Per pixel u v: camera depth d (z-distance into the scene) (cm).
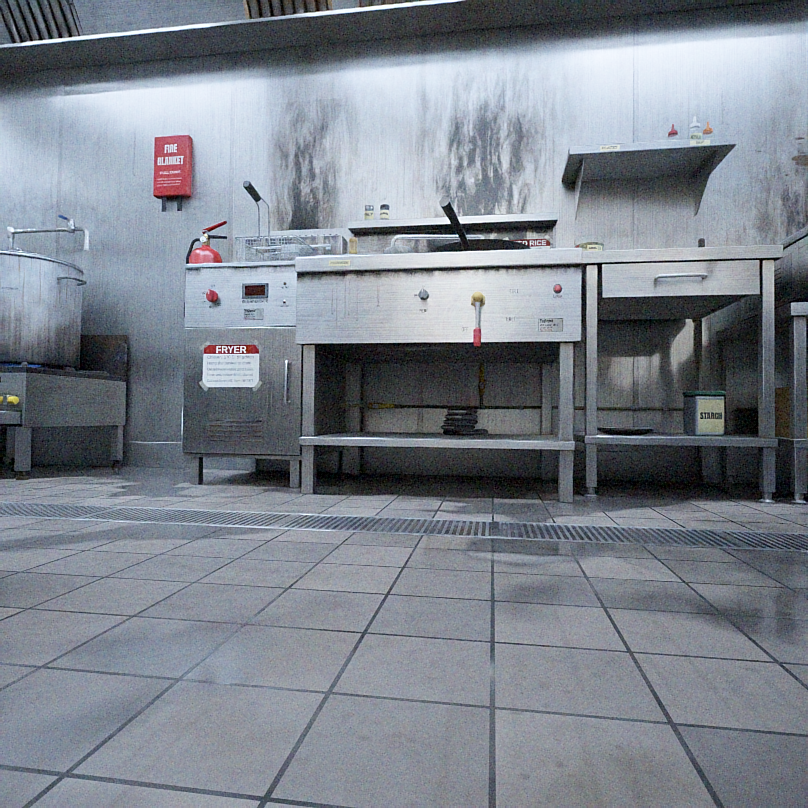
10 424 221.5
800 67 233.8
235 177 271.2
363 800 38.4
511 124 251.3
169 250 275.4
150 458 273.4
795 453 176.6
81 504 160.7
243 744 44.8
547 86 249.5
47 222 286.3
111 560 100.1
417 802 38.3
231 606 76.9
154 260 276.5
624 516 151.0
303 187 265.5
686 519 147.6
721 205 237.0
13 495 176.4
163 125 277.8
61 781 40.0
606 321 242.9
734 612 76.8
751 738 46.4
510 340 176.5
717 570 98.0
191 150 273.6
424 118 257.5
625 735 46.7
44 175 287.3
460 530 129.8
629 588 87.1
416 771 41.6
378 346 192.5
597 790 39.7
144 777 40.6
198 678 55.9
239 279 205.3
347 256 183.4
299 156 266.3
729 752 44.4
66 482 210.6
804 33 233.9
